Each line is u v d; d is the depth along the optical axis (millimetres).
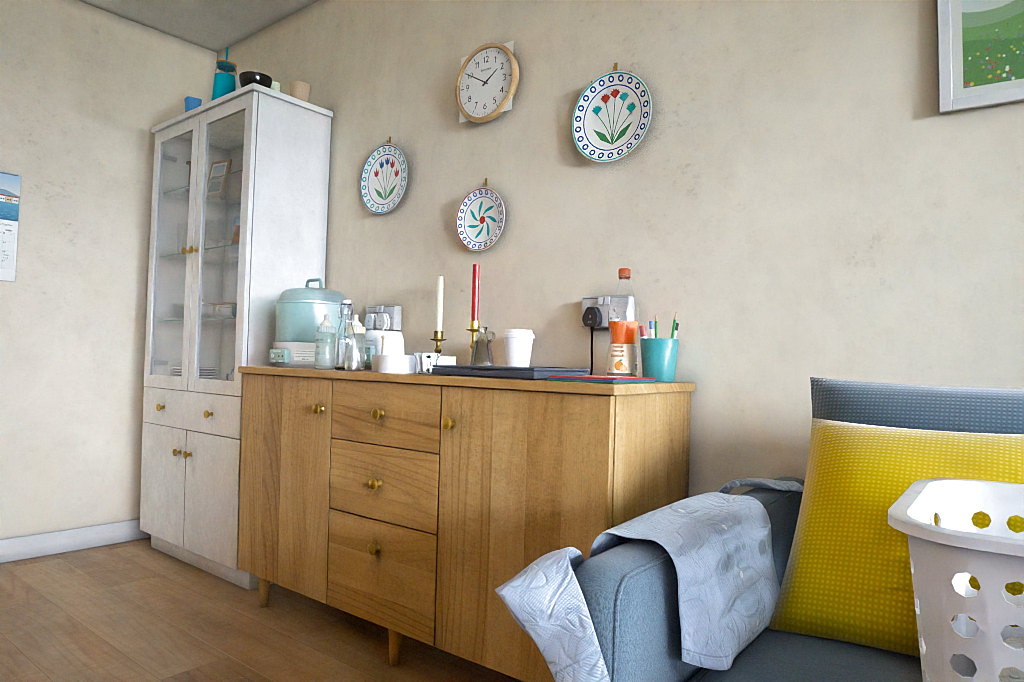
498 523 1532
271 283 2425
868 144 1459
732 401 1628
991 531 862
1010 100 1285
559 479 1435
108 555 2684
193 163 2609
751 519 1077
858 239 1467
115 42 2840
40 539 2624
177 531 2589
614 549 873
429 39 2312
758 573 1026
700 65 1705
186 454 2512
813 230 1526
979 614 595
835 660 910
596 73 1895
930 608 637
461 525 1599
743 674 889
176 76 3058
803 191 1542
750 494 1269
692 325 1697
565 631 792
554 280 1959
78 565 2539
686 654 838
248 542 2154
